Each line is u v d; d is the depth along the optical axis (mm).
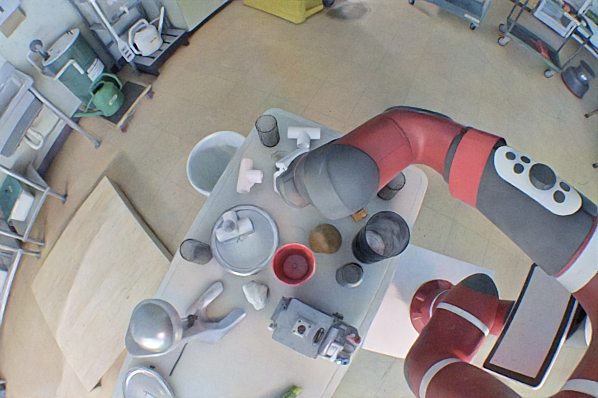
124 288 1298
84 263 1347
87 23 1406
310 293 687
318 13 2125
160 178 1634
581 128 1688
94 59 1437
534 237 187
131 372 586
